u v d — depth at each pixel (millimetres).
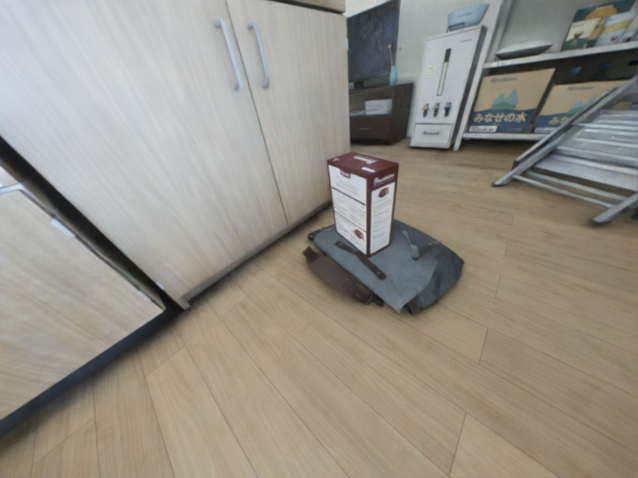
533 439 311
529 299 502
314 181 841
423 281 533
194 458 348
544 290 516
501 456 302
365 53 1697
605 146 772
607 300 470
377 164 483
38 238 311
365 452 328
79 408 433
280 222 781
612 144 758
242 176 594
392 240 677
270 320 559
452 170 1229
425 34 1541
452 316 497
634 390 337
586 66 1154
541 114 1160
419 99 1477
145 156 412
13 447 387
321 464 324
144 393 444
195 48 407
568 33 1057
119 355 527
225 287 683
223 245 630
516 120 1240
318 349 478
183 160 466
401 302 500
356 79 1868
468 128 1420
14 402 354
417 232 721
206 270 616
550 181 878
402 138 2020
